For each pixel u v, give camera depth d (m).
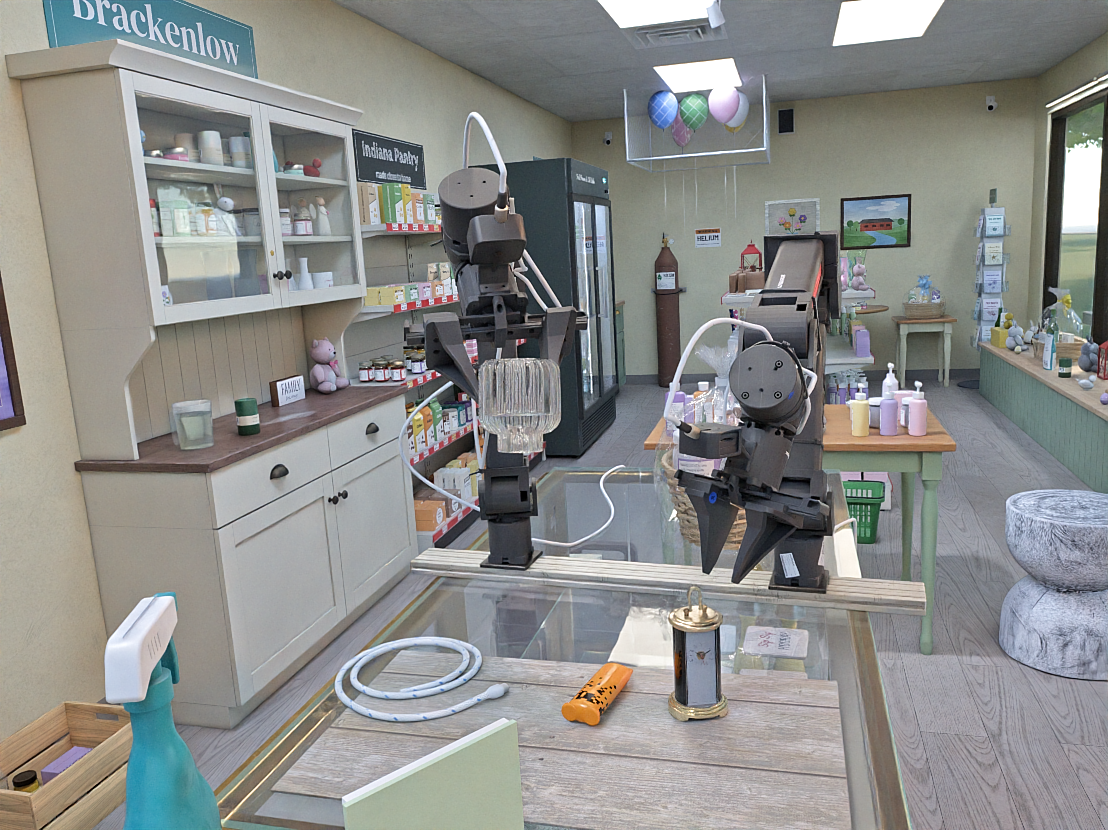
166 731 0.624
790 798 0.724
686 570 1.190
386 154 4.802
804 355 0.876
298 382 3.663
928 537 2.912
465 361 0.770
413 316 4.994
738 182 8.508
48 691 2.614
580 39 5.340
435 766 0.572
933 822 2.153
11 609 2.492
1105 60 6.026
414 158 5.158
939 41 5.998
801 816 0.701
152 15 3.049
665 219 8.755
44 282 2.608
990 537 4.086
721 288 8.744
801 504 0.827
